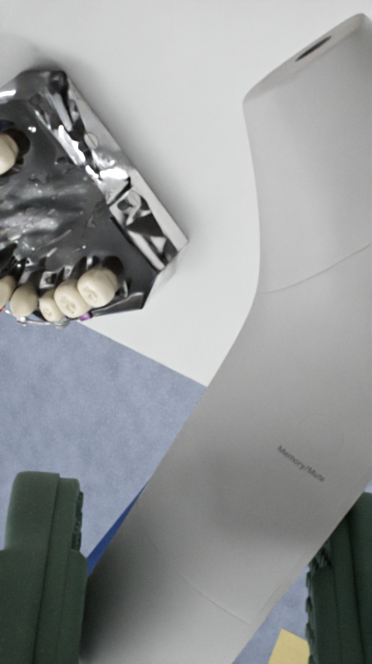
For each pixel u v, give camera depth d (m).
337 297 0.238
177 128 0.471
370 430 0.242
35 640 0.231
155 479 0.264
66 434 1.901
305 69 0.233
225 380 0.255
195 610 0.254
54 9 0.469
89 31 0.468
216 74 0.456
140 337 0.520
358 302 0.237
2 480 1.996
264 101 0.238
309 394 0.243
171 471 0.260
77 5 0.465
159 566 0.257
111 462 1.891
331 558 0.253
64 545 0.251
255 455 0.248
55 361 1.847
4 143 0.464
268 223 0.245
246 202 0.474
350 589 0.246
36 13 0.473
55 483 0.264
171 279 0.502
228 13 0.443
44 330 1.829
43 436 1.921
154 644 0.257
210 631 0.255
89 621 0.266
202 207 0.482
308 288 0.240
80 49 0.472
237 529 0.250
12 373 1.889
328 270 0.238
